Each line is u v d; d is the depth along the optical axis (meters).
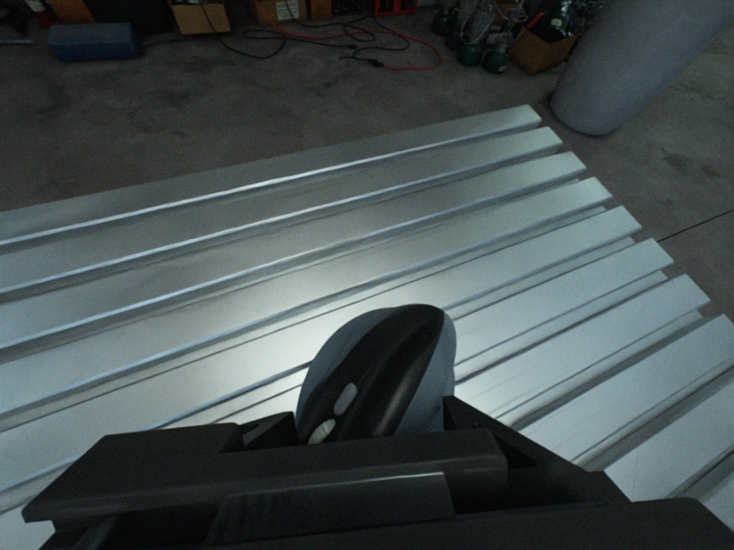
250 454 0.059
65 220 0.184
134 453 0.062
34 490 0.136
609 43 1.398
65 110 1.377
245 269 0.183
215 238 0.194
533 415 0.169
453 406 0.105
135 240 0.183
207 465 0.057
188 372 0.154
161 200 0.198
